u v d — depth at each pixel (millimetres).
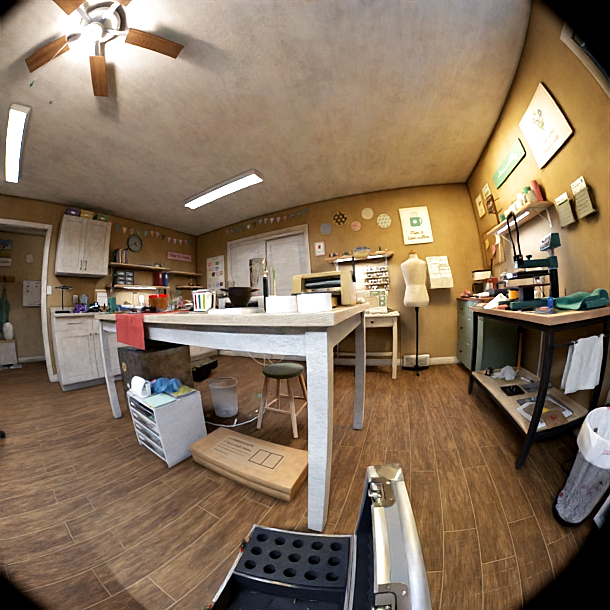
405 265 2335
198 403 1222
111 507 510
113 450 956
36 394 1303
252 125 1535
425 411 1370
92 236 2245
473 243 2147
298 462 919
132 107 1031
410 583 91
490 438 774
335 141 1772
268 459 955
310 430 583
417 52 645
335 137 1712
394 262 2685
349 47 744
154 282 3453
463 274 2233
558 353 678
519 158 845
